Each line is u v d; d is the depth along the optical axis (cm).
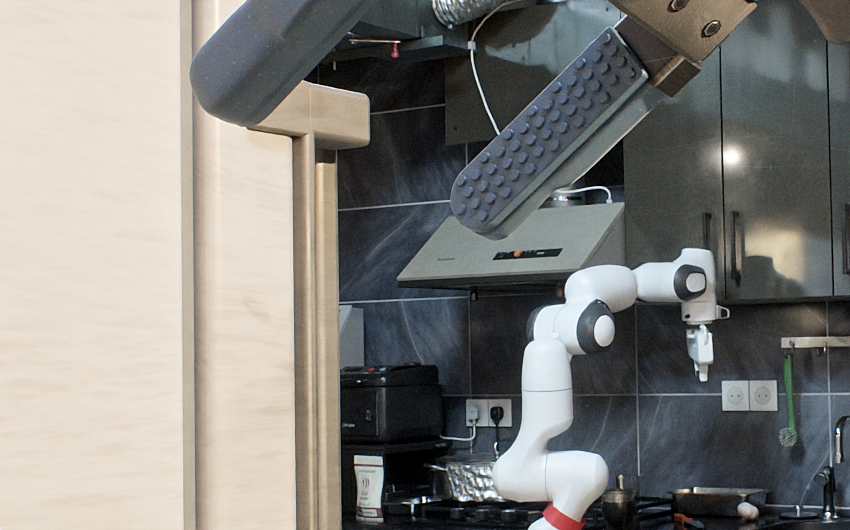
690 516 405.0
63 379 56.8
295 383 68.1
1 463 54.4
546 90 36.2
